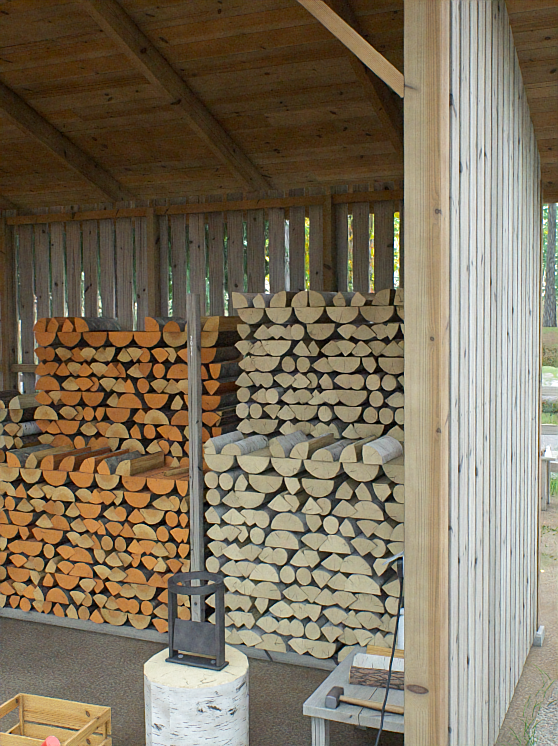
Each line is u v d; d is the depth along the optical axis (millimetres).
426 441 2305
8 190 5562
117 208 5216
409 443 2324
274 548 4071
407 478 2332
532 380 3997
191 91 4157
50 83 4253
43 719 3287
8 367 5538
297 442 4184
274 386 4538
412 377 2310
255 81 4014
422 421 2306
